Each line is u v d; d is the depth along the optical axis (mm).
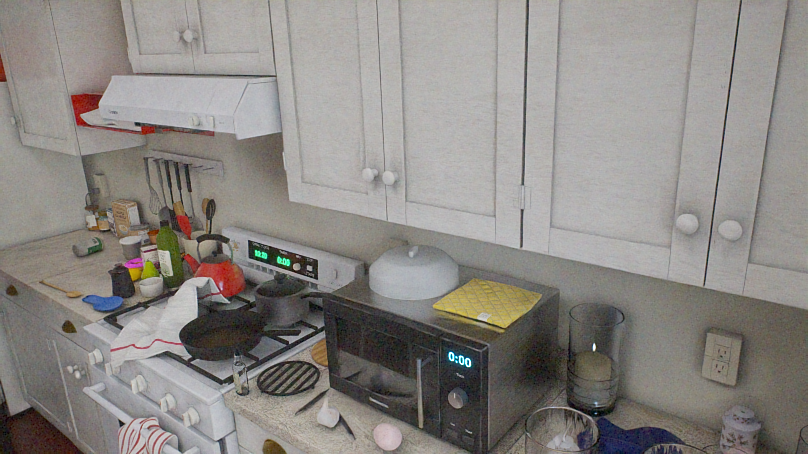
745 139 946
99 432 2463
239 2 1633
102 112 1988
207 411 1645
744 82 926
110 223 3064
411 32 1303
